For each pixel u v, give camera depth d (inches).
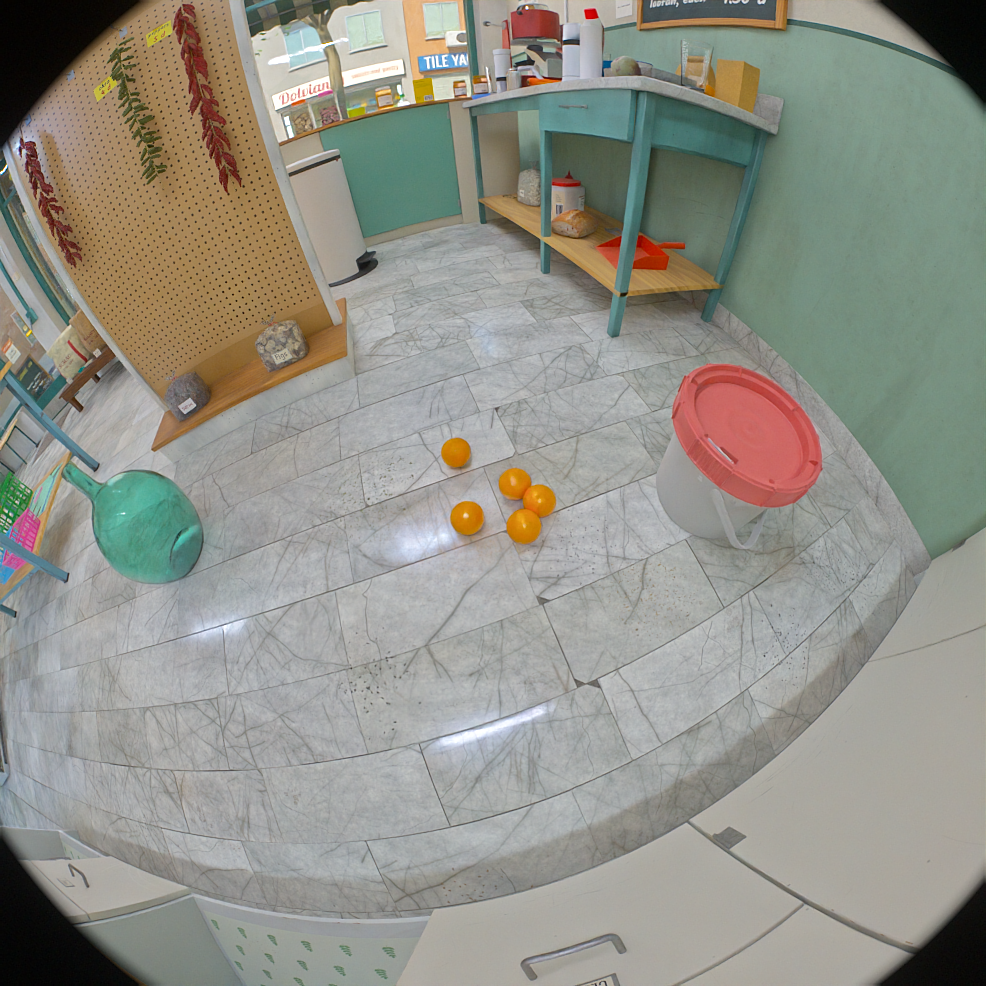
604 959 5.09
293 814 16.66
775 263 30.19
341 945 8.30
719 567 26.17
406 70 204.59
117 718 17.66
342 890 13.32
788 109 14.49
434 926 9.40
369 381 40.29
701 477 21.44
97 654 21.18
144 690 20.27
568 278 52.30
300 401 39.63
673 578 26.07
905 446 21.90
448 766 19.72
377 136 46.71
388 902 13.17
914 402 19.39
